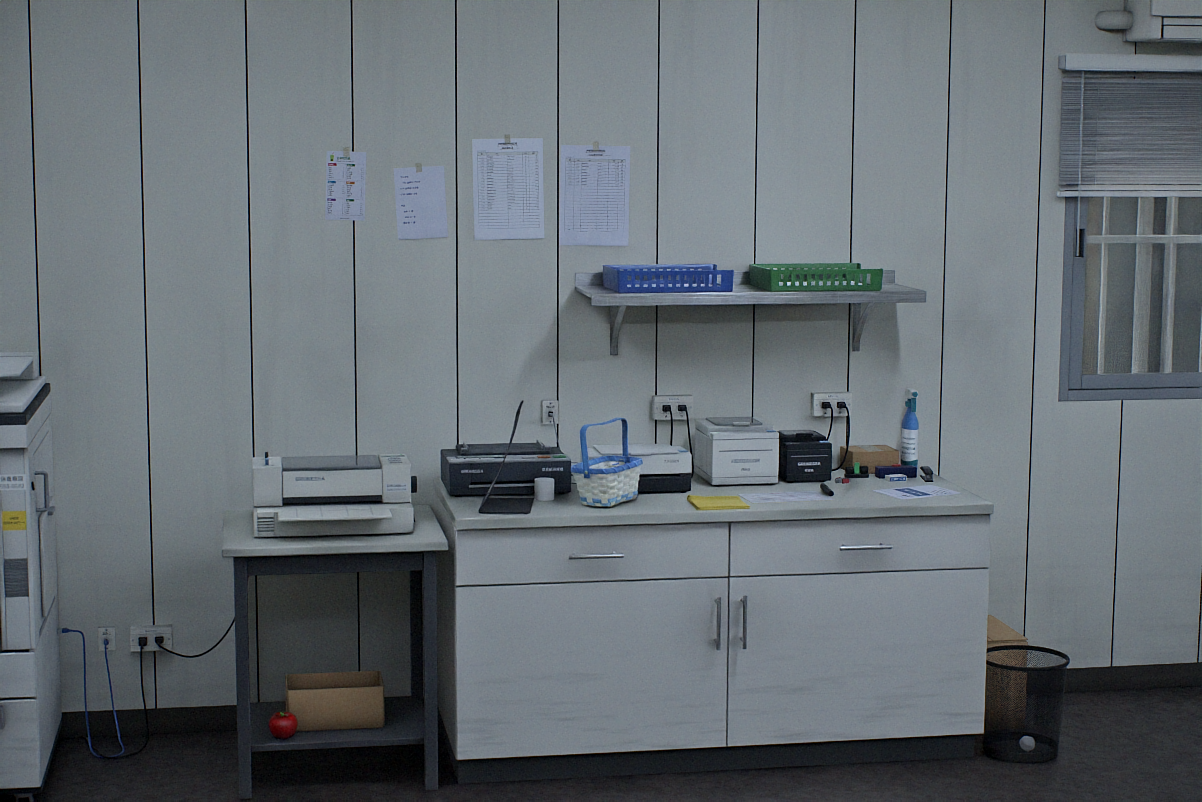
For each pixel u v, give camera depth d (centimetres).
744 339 620.1
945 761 582.6
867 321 626.1
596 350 612.6
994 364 635.1
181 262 588.0
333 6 585.5
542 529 550.4
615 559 555.1
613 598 556.5
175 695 604.8
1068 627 651.7
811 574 566.4
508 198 601.8
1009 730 601.6
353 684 579.1
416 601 594.2
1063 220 632.6
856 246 622.2
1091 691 655.5
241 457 598.6
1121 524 650.0
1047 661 596.4
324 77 587.8
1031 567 646.6
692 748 571.7
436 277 601.3
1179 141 632.2
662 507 562.0
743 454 593.8
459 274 602.4
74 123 577.5
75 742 596.4
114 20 575.5
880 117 618.0
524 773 564.2
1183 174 634.5
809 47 611.3
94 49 575.7
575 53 599.4
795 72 611.6
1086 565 649.8
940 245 626.8
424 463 608.3
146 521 596.3
